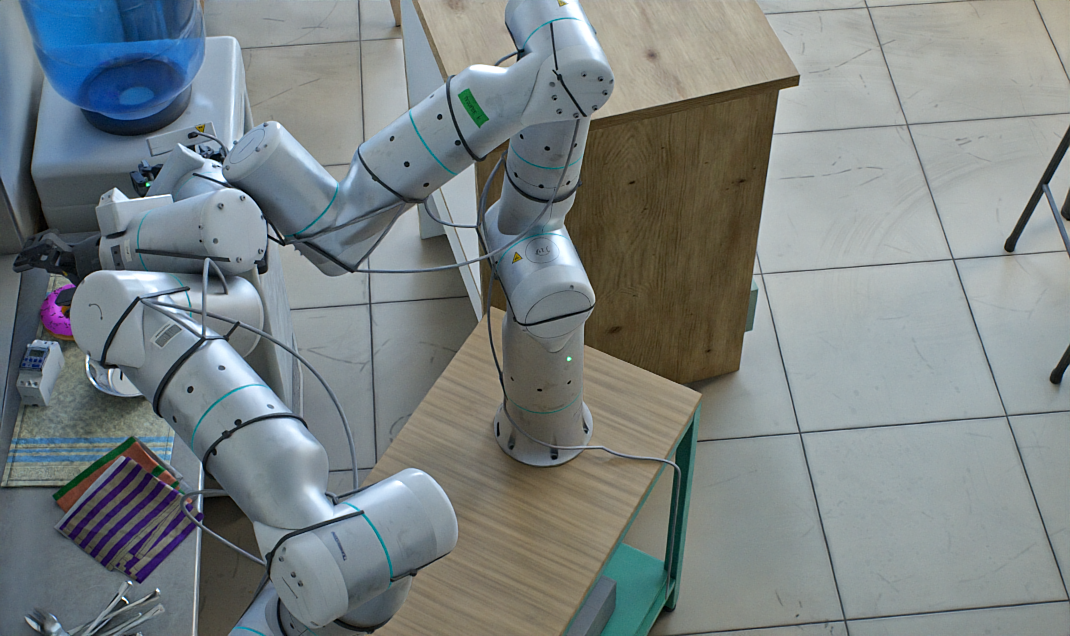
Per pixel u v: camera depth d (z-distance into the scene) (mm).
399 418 3524
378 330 3679
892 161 4015
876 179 3976
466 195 3574
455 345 3651
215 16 4363
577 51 2032
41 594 2248
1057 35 4309
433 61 3454
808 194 3944
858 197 3938
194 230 1857
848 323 3690
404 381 3588
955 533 3338
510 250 2357
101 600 2242
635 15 3062
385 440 3487
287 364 3248
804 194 3944
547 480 2597
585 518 2552
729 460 3453
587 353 2760
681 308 3374
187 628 2215
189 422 1703
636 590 3082
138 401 2452
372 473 2606
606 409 2686
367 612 1739
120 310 1754
